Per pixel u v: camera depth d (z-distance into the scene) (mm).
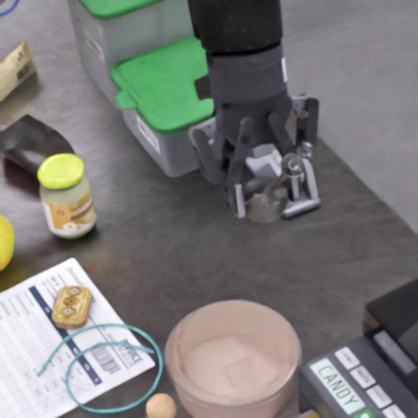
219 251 1305
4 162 1469
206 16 910
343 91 3000
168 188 1400
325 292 1239
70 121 1528
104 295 1263
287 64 3121
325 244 1300
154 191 1398
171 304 1244
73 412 1133
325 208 1348
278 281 1259
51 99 1573
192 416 1118
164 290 1262
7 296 1272
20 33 1723
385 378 1033
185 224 1346
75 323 1214
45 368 1182
